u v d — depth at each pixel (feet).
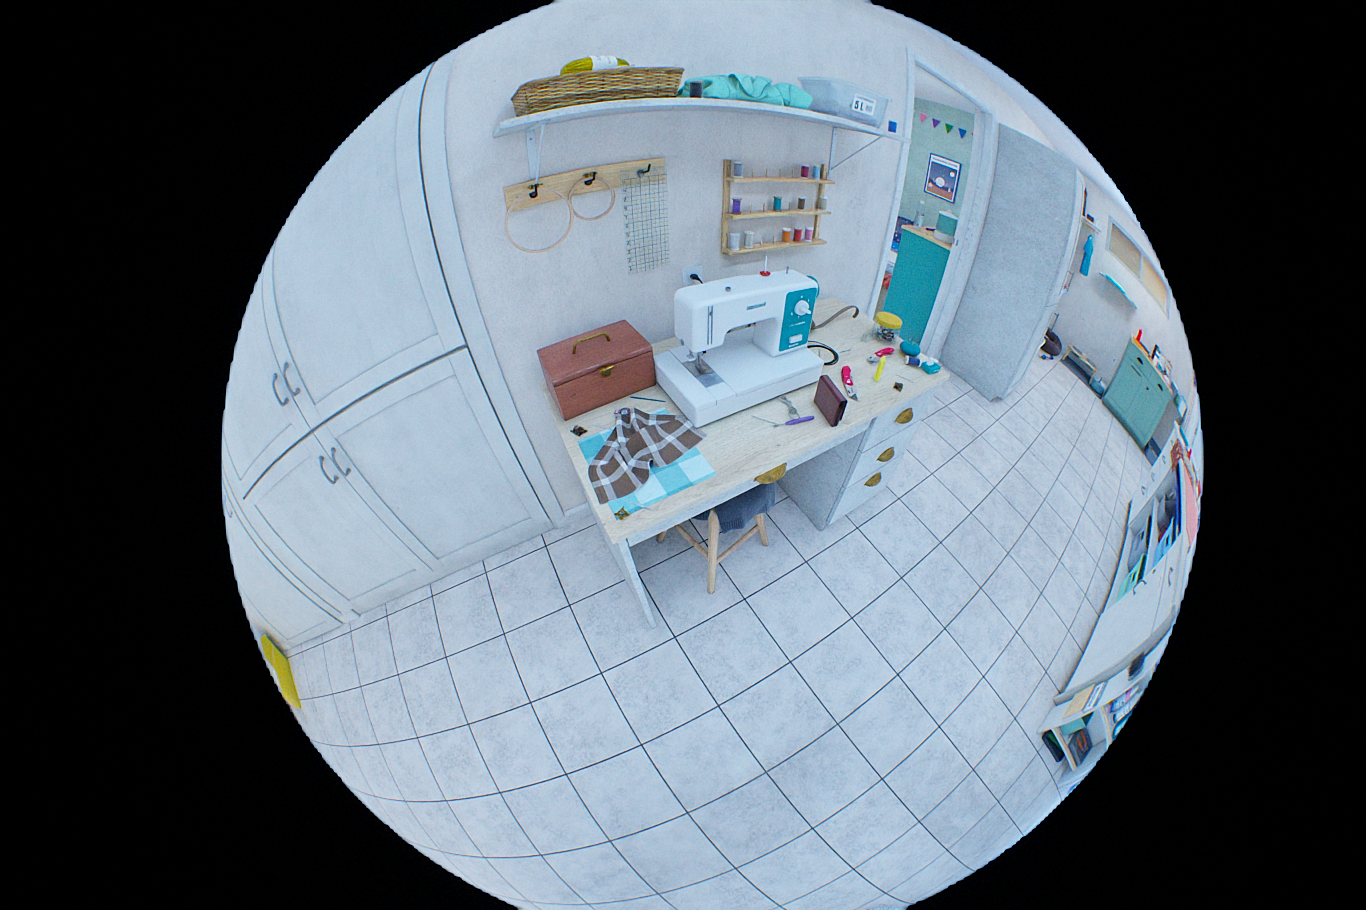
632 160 2.562
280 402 1.682
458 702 3.481
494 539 4.644
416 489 3.475
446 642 3.991
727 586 4.812
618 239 3.068
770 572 4.946
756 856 2.509
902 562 5.010
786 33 1.844
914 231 7.020
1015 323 6.130
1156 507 3.574
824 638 4.351
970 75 2.391
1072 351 9.238
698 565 5.000
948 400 7.451
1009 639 4.066
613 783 3.119
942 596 4.629
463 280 2.504
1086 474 6.143
